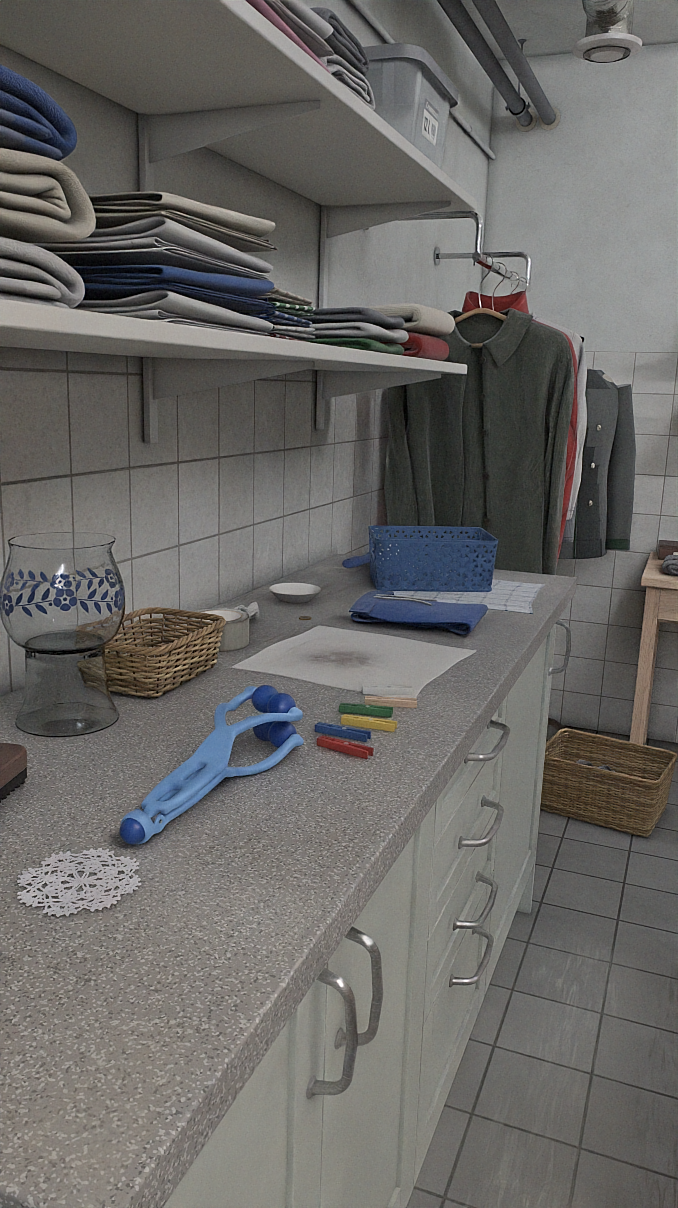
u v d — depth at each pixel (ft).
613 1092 5.886
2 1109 1.795
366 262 7.769
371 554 6.800
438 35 8.885
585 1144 5.471
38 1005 2.095
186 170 5.057
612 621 11.853
